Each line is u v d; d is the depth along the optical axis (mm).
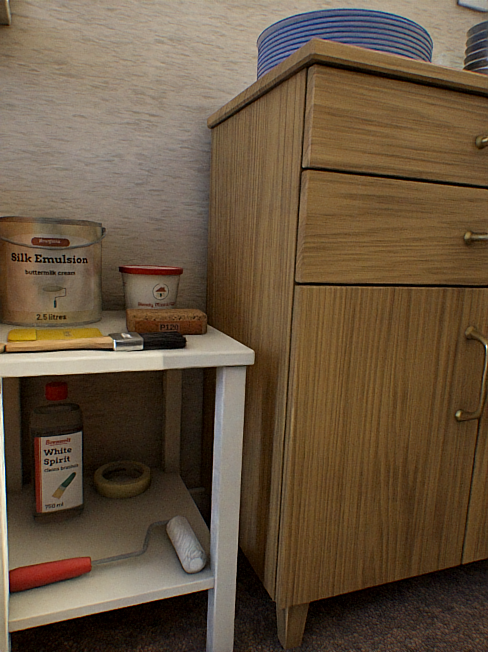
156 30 893
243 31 949
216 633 694
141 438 1013
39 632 758
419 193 655
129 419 997
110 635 759
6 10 759
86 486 917
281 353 666
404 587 897
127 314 714
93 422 972
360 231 633
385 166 630
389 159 630
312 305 626
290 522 670
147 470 937
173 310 751
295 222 622
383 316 668
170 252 970
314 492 676
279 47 719
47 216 880
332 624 801
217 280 919
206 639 759
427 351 705
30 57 830
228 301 864
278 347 675
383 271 656
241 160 794
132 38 881
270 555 712
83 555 718
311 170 596
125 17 872
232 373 636
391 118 621
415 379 706
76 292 743
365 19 664
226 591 688
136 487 889
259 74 779
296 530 676
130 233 937
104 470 934
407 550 757
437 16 1094
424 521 759
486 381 701
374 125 614
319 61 572
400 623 810
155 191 940
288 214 640
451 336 717
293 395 640
